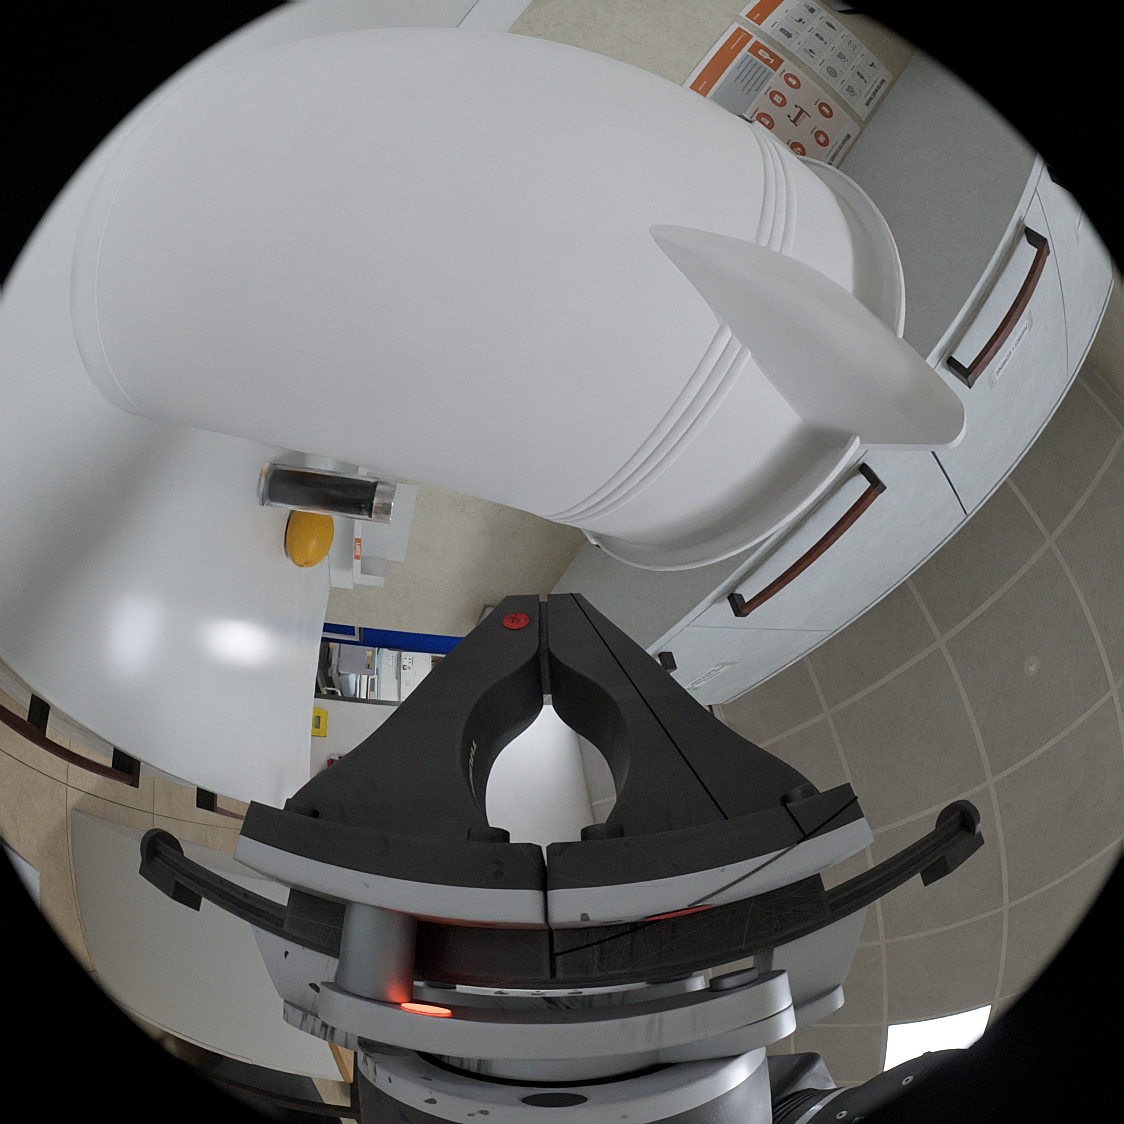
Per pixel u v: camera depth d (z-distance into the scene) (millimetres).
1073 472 432
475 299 81
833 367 87
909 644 1093
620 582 820
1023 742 535
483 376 99
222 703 255
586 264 77
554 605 95
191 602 201
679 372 101
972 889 452
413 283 75
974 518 872
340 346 85
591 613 92
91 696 76
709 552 178
